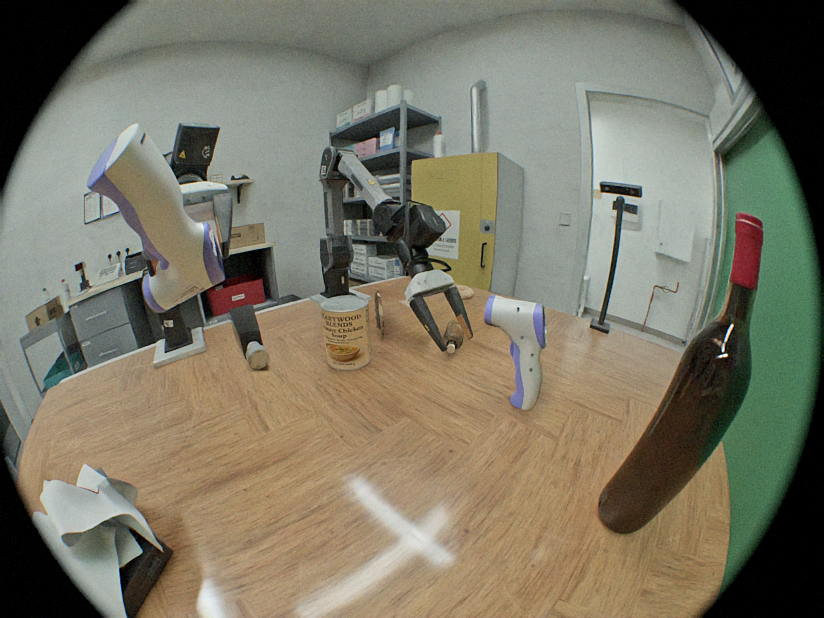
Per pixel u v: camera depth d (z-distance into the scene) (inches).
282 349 19.57
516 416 12.81
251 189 68.43
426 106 68.40
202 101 42.96
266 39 42.60
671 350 17.87
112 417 8.98
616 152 76.30
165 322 16.29
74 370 23.06
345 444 11.25
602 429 10.85
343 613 4.12
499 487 8.84
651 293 85.44
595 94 34.41
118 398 10.76
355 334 16.41
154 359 15.38
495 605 4.21
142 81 22.32
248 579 4.49
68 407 7.24
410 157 69.18
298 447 10.80
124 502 3.65
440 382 16.02
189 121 43.43
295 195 80.55
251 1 20.43
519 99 48.58
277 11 29.44
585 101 36.72
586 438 10.53
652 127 55.79
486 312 12.73
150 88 26.44
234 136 56.77
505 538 6.63
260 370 16.62
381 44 59.03
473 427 12.30
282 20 34.79
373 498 8.61
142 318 46.61
